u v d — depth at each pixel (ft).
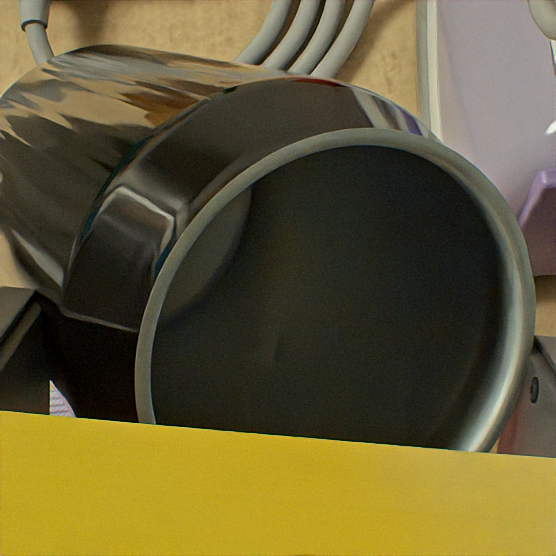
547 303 1.061
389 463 0.250
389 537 0.215
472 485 0.243
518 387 0.469
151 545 0.203
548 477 0.251
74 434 0.249
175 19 1.182
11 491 0.219
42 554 0.196
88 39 1.168
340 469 0.245
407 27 1.187
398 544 0.213
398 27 1.186
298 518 0.219
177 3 1.191
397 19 1.191
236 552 0.204
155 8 1.187
